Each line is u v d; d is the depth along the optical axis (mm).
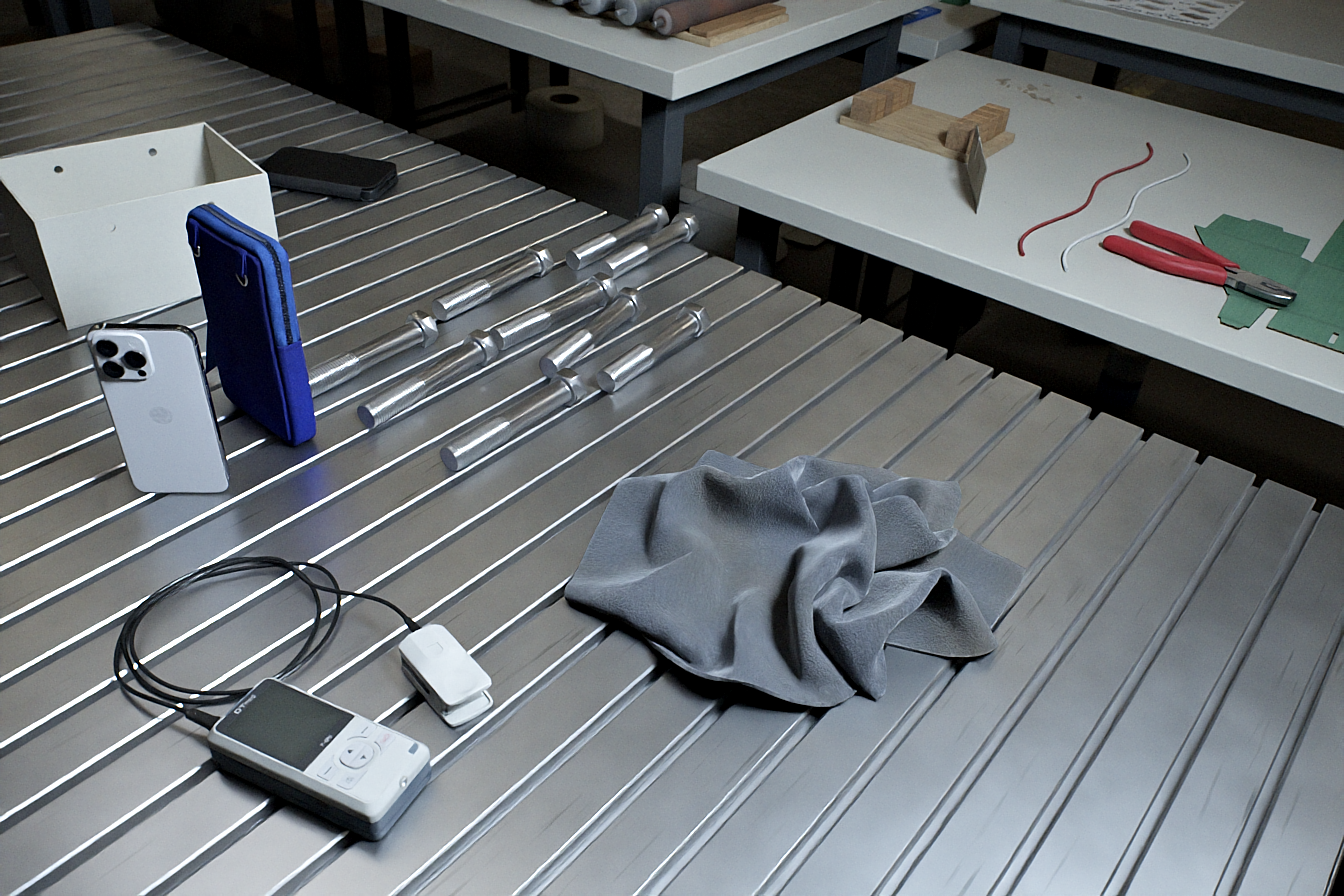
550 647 751
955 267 1202
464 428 956
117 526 820
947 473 940
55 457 885
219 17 3541
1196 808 680
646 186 1470
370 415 925
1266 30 1644
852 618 771
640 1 1403
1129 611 818
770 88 4065
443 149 1432
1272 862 653
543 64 4115
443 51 4160
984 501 912
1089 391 2139
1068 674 763
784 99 3979
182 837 619
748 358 1068
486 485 886
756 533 854
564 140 2912
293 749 635
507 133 3006
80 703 693
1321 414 1039
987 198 1325
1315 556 883
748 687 750
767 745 697
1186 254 1218
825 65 4328
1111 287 1157
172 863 606
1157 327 1097
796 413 1002
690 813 653
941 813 679
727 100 3931
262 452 902
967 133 1391
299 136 1435
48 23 2236
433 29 4369
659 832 642
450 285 1157
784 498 835
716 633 767
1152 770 701
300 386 875
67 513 827
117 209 1004
